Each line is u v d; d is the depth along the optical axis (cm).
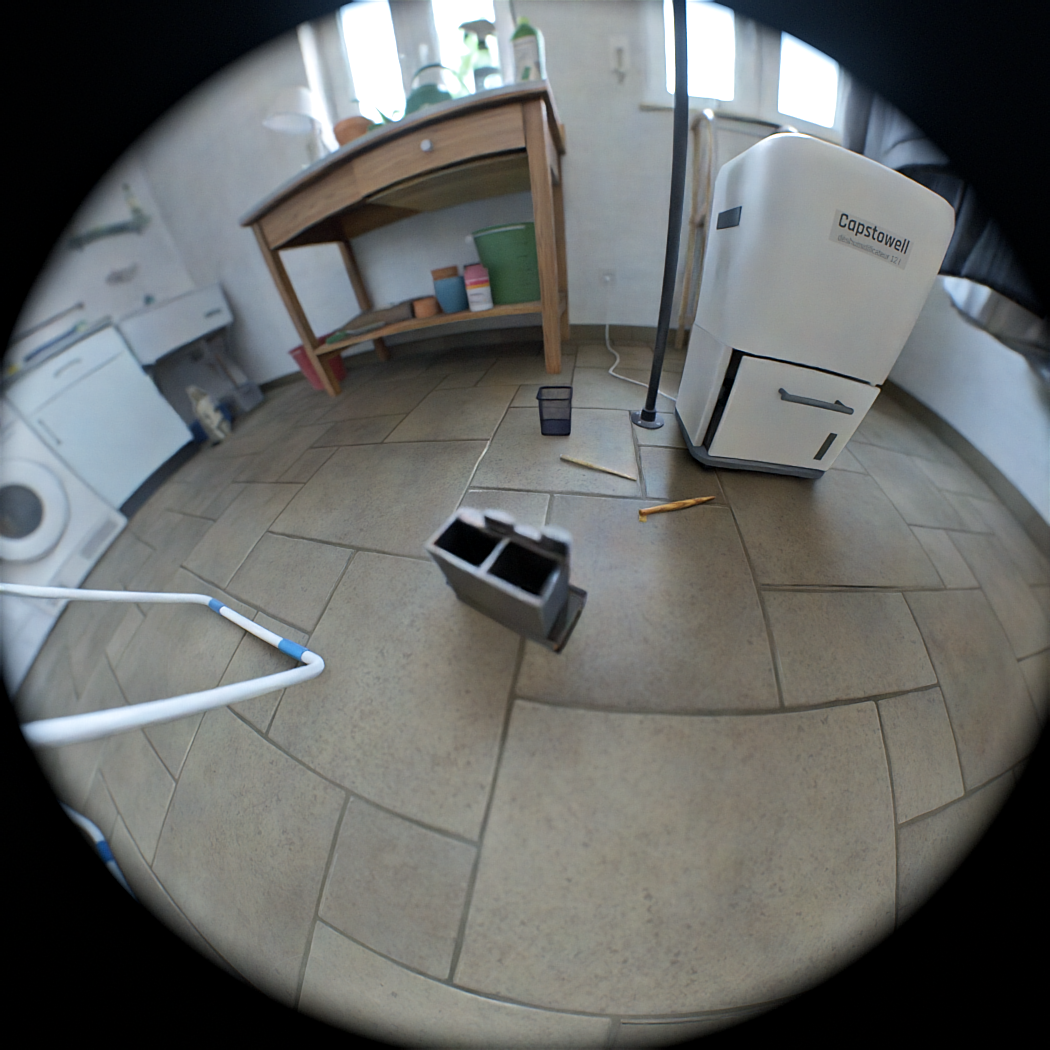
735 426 40.1
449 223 86.0
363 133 36.6
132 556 53.2
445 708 28.4
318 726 26.3
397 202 58.3
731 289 28.6
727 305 30.6
